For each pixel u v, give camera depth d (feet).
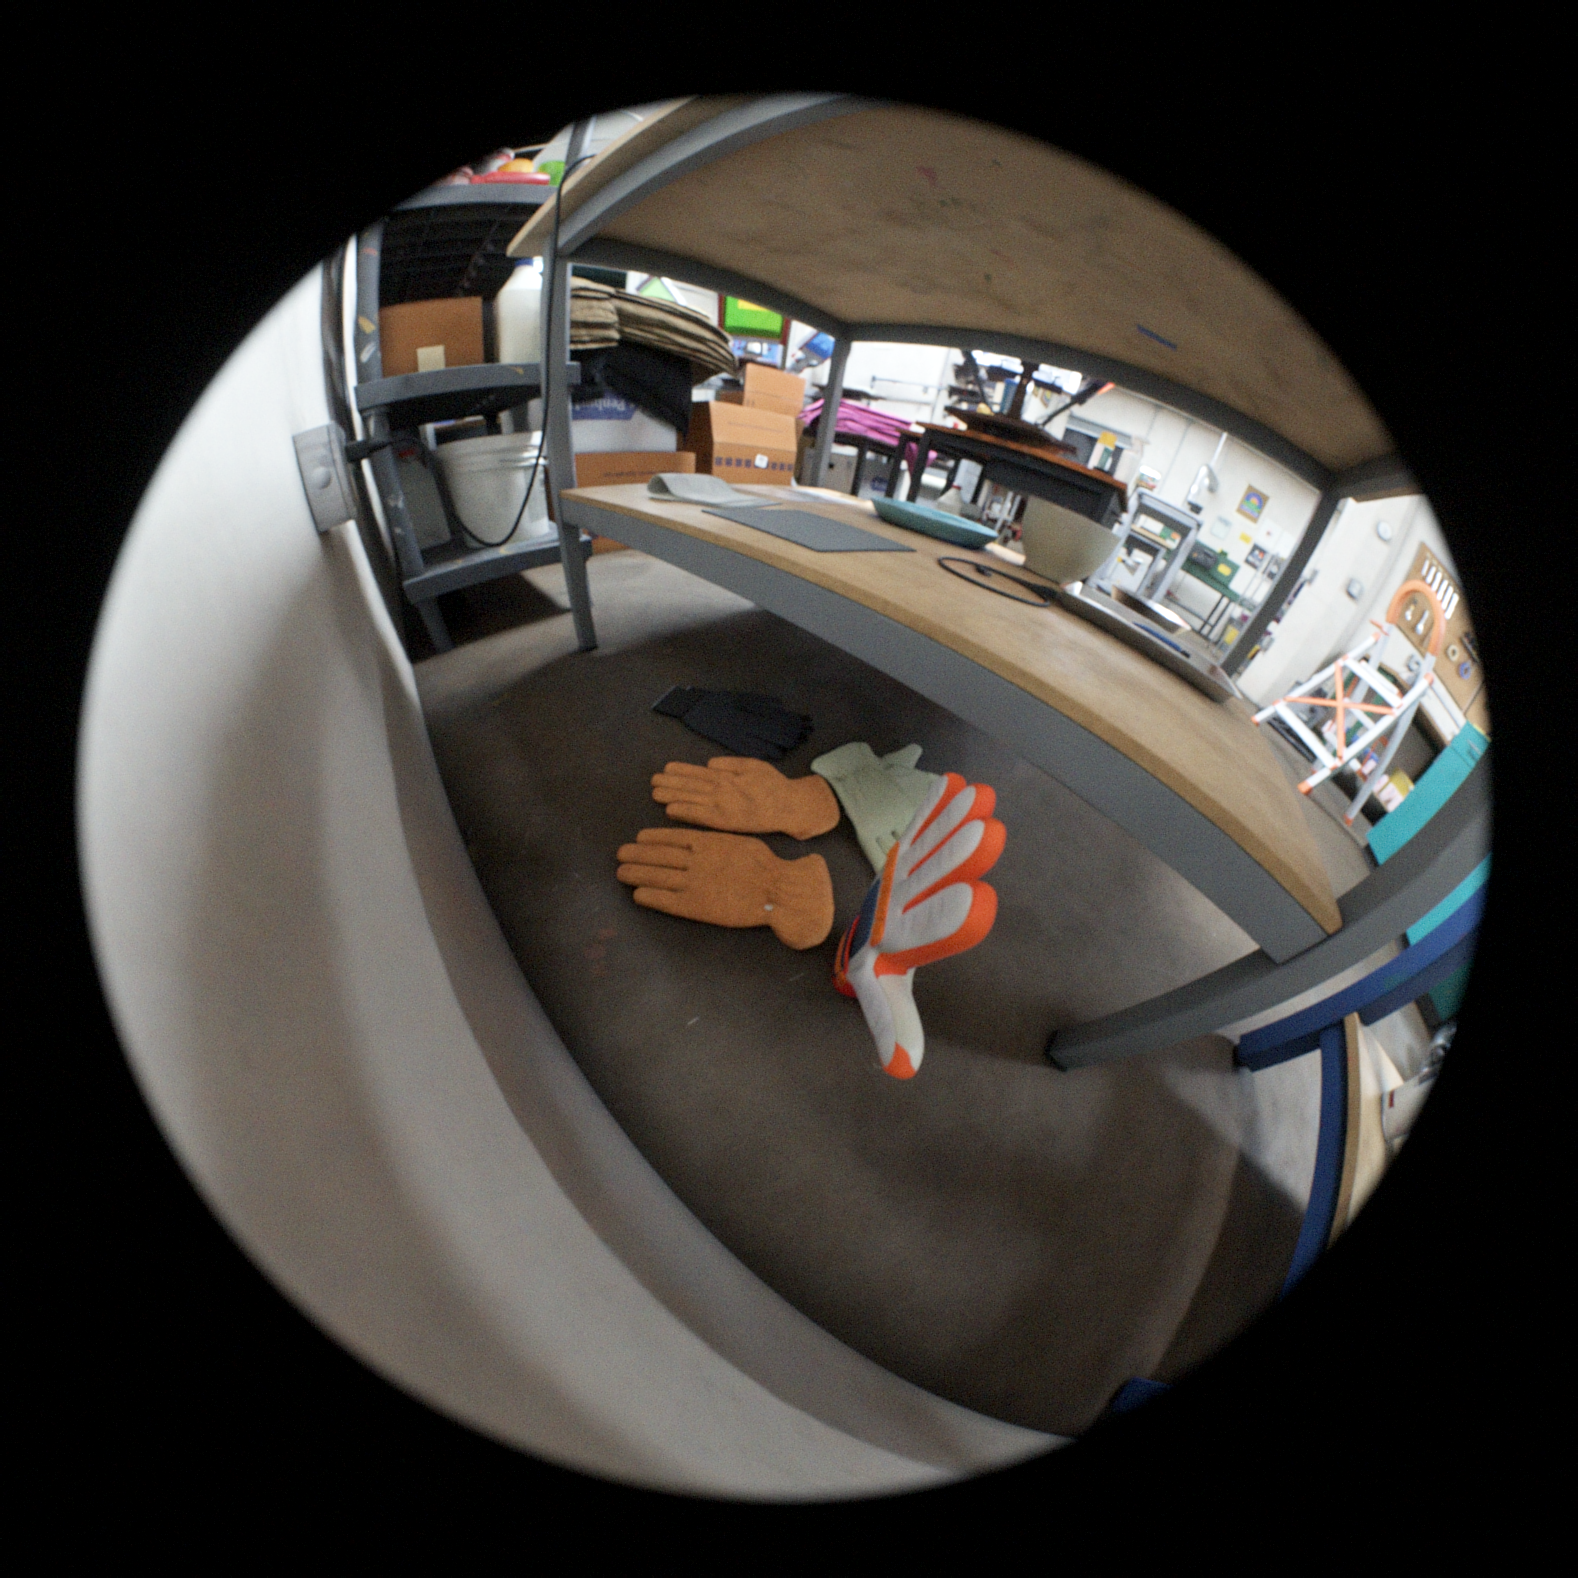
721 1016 1.068
